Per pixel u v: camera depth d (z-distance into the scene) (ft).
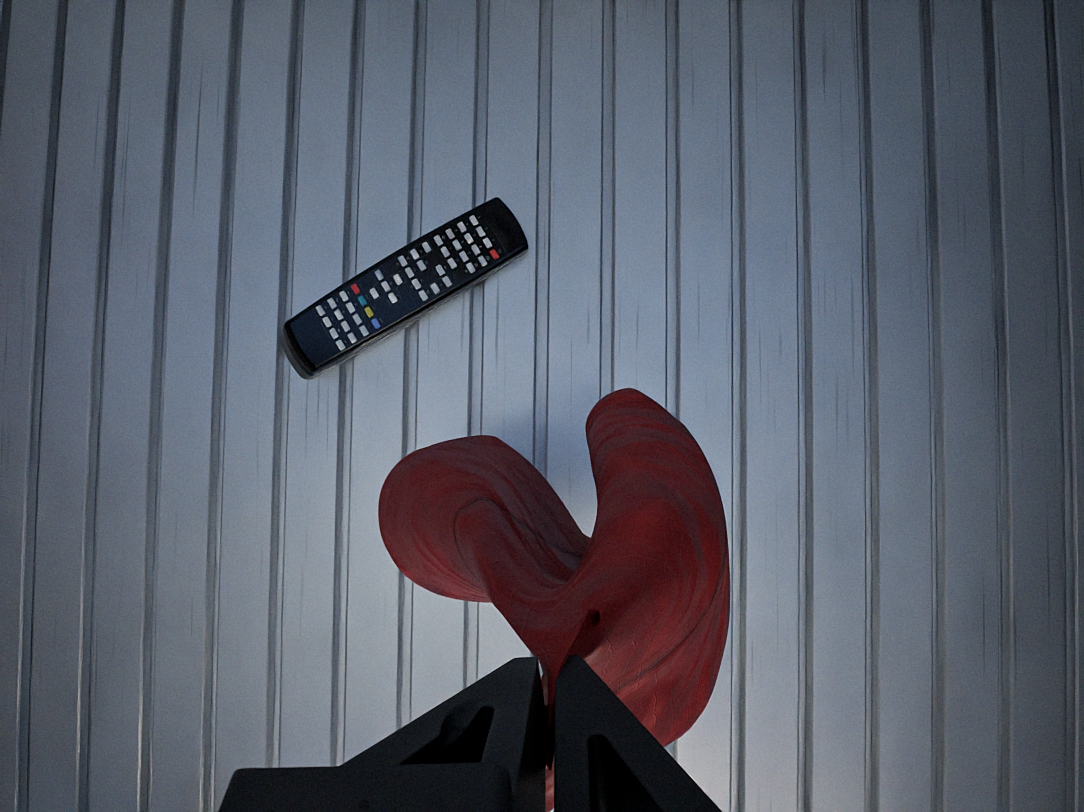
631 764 0.345
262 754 1.745
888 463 1.737
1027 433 1.730
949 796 1.689
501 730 0.326
